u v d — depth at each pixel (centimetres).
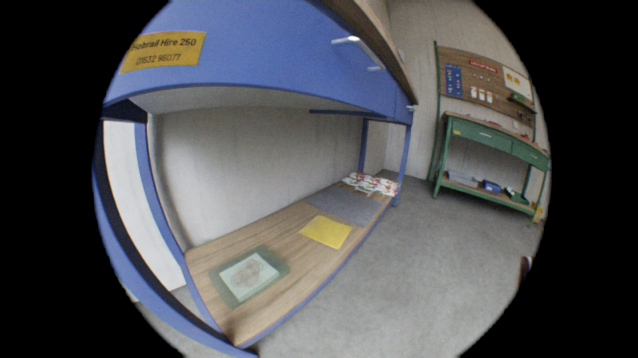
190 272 30.4
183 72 6.3
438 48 125.1
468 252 61.8
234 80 9.9
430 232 88.4
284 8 9.8
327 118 94.8
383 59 36.1
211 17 5.5
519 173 88.0
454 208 116.7
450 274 51.5
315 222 65.1
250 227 58.8
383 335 31.3
